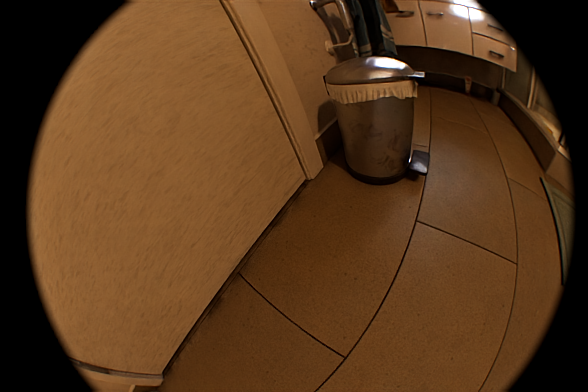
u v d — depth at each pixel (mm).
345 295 261
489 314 115
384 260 272
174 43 99
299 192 454
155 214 190
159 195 189
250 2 114
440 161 346
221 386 189
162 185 188
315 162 444
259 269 351
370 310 230
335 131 473
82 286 75
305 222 386
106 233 123
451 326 149
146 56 80
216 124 223
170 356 233
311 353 213
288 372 198
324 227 361
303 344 227
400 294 225
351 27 224
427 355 140
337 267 298
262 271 345
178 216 224
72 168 56
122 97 87
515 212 165
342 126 317
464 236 223
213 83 185
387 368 155
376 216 331
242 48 182
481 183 255
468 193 263
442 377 98
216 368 220
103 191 110
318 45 290
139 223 170
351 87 213
